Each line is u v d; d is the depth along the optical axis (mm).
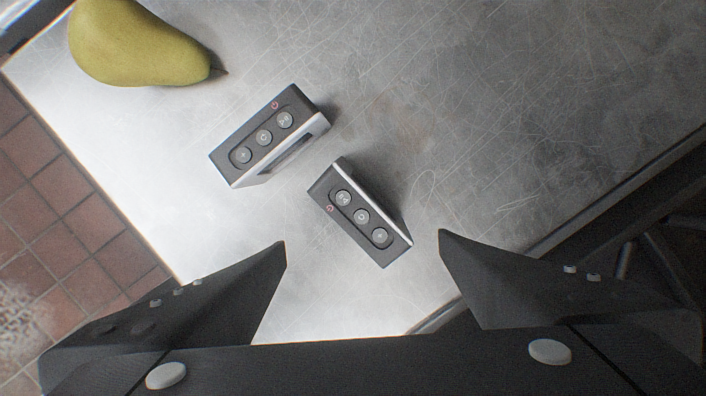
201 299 97
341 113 321
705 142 360
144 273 1283
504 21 312
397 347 61
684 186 328
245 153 247
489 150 325
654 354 54
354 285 340
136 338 77
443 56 315
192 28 313
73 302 1295
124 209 331
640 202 349
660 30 312
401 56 315
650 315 71
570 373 51
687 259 441
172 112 321
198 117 322
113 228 1263
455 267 147
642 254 440
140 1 310
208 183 328
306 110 242
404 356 58
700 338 71
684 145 361
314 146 324
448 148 324
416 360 57
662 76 317
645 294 77
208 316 92
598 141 324
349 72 317
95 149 325
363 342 63
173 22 312
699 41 313
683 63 316
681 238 438
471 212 331
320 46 314
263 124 247
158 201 330
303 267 338
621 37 313
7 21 316
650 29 312
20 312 1302
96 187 1246
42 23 337
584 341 58
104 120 322
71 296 1294
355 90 319
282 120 244
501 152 325
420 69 316
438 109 320
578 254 343
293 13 311
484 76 317
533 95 319
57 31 313
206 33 313
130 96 319
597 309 72
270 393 52
